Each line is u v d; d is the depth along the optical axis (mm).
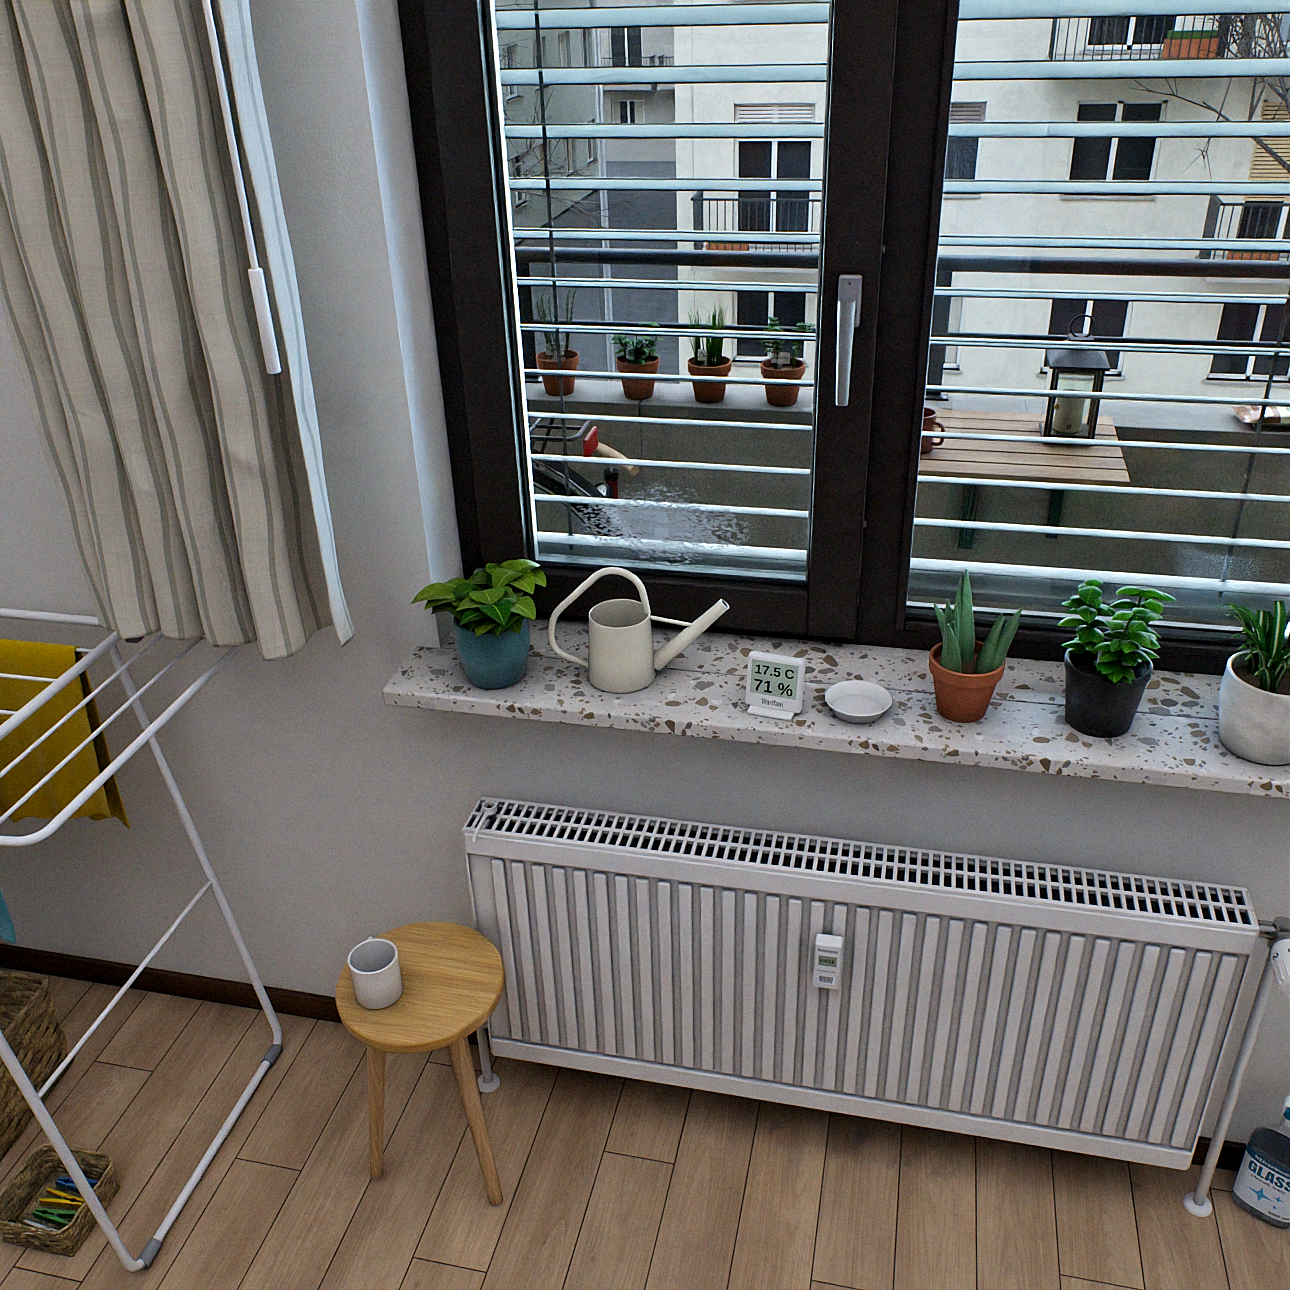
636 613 1778
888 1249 1928
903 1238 1944
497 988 1857
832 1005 1883
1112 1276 1878
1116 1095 1842
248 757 2091
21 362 1545
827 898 1780
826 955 1802
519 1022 2068
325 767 2062
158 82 1291
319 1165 2095
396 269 1614
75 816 2019
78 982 2490
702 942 1880
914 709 1688
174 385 1491
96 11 1277
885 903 1760
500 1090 2221
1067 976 1750
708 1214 1991
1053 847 1808
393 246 1600
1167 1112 1836
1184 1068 1795
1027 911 1709
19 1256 1964
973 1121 1937
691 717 1688
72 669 1793
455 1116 2174
